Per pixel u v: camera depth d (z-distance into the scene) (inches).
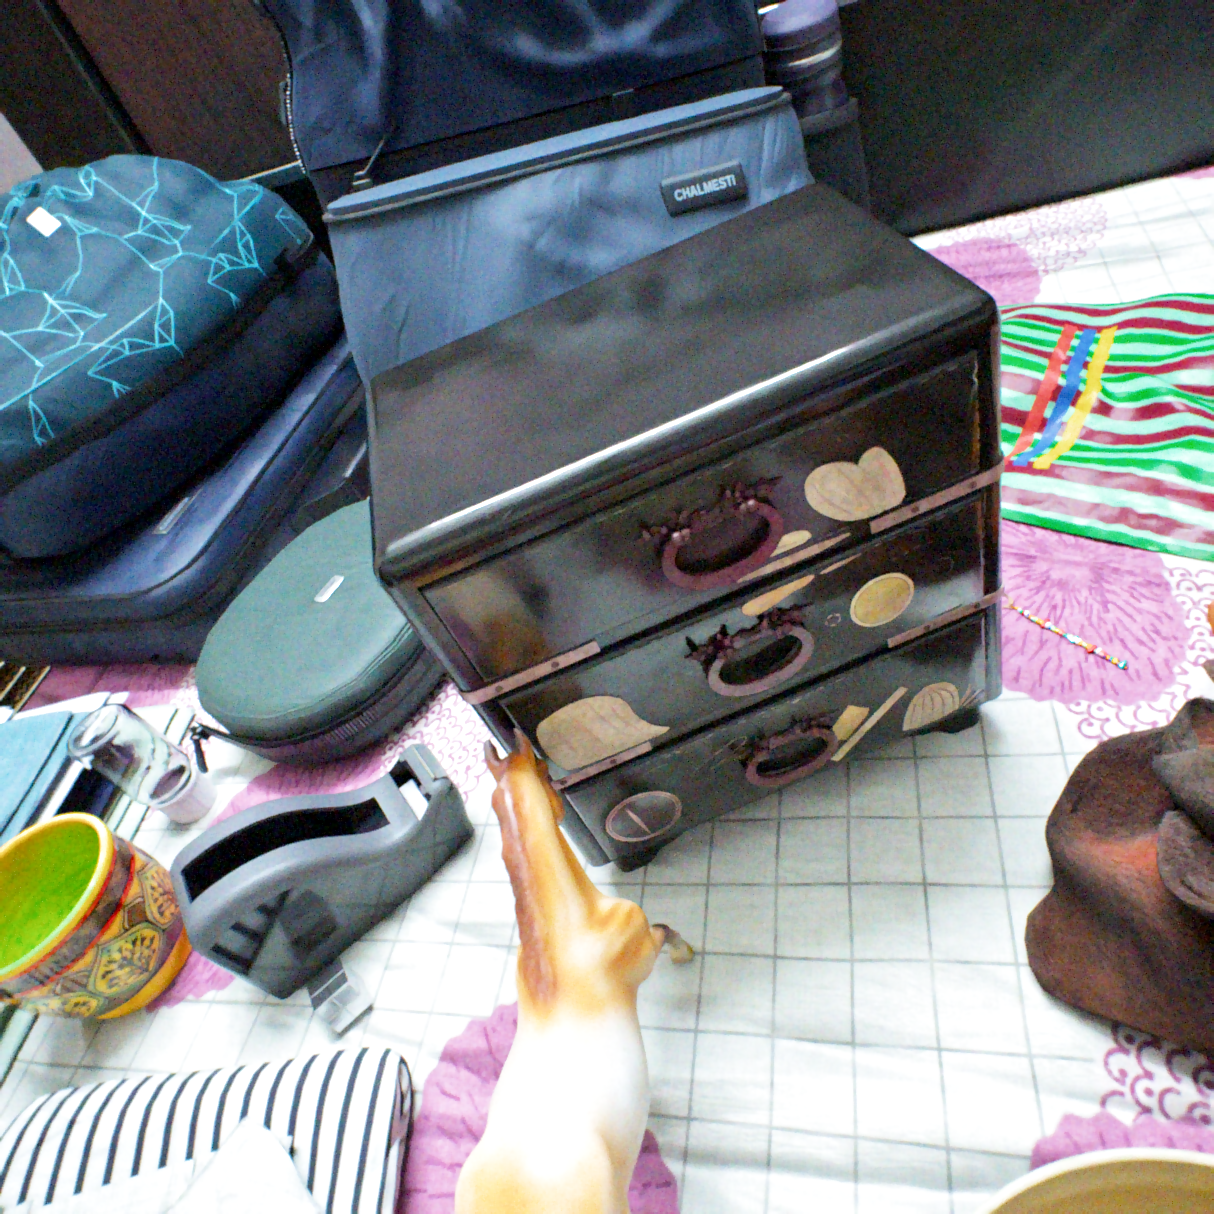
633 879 17.14
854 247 12.22
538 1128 9.90
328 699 20.30
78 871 19.49
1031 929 13.95
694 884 16.67
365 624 21.41
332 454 29.65
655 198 20.35
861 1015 14.21
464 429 12.12
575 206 20.06
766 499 11.29
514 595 11.29
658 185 20.33
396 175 22.15
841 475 11.42
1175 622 17.33
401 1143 14.81
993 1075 13.11
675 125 20.20
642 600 11.96
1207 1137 11.94
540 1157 9.63
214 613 25.11
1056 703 16.92
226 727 21.22
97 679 27.72
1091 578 18.65
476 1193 9.63
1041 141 28.32
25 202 26.08
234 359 26.86
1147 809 14.28
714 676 13.05
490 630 11.59
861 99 28.04
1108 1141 12.20
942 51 26.82
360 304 20.65
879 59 27.17
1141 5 25.45
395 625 21.16
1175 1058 12.61
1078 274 26.29
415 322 20.54
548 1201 9.34
